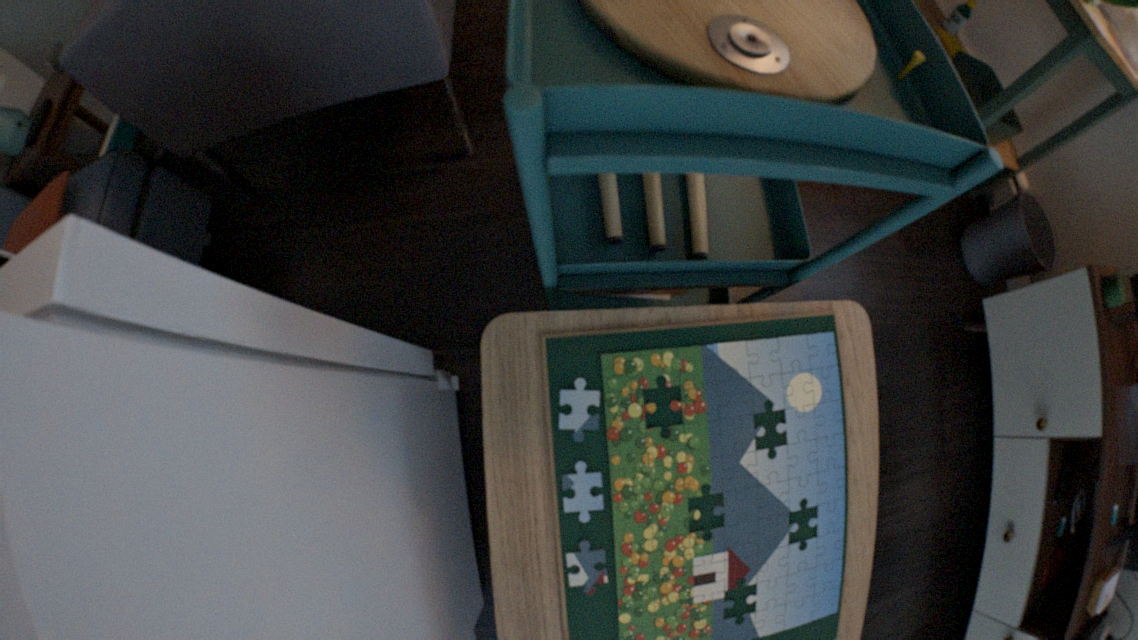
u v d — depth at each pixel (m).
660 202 0.509
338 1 0.434
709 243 0.521
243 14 0.391
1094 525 0.300
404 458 0.499
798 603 0.387
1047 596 0.419
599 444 0.432
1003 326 0.686
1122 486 0.292
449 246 0.922
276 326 0.277
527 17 0.249
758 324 0.452
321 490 0.302
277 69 0.526
